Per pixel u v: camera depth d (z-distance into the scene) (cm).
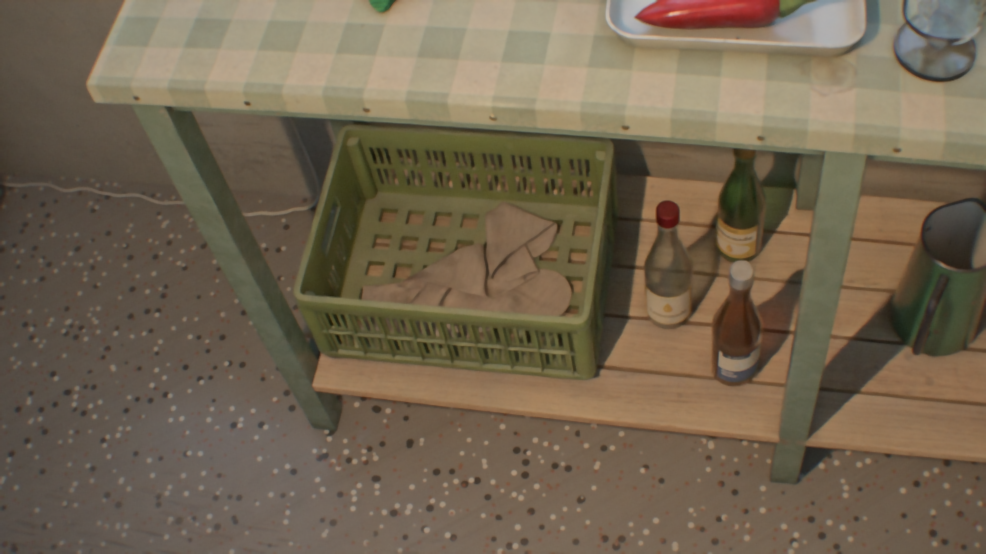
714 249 183.2
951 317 161.3
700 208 187.3
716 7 109.4
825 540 173.8
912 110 105.8
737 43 109.3
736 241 176.2
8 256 219.6
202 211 143.2
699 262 182.4
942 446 162.4
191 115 133.1
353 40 118.1
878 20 111.6
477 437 189.5
